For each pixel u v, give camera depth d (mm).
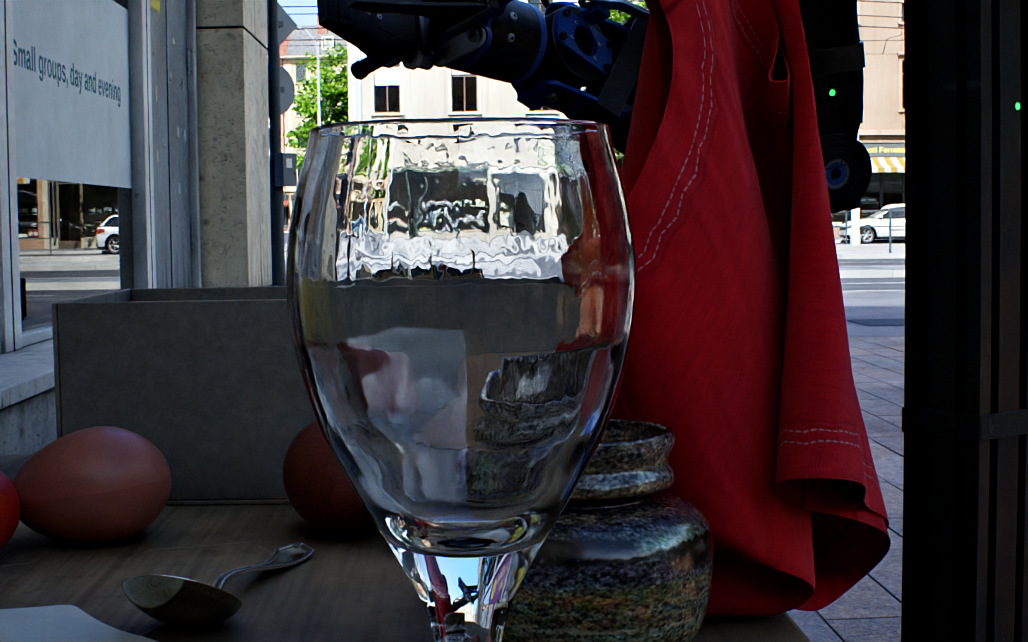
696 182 581
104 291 5478
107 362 877
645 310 573
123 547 769
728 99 595
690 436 576
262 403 881
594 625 504
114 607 647
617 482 514
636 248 573
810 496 604
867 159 1146
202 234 6649
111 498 751
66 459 752
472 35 1012
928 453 1004
